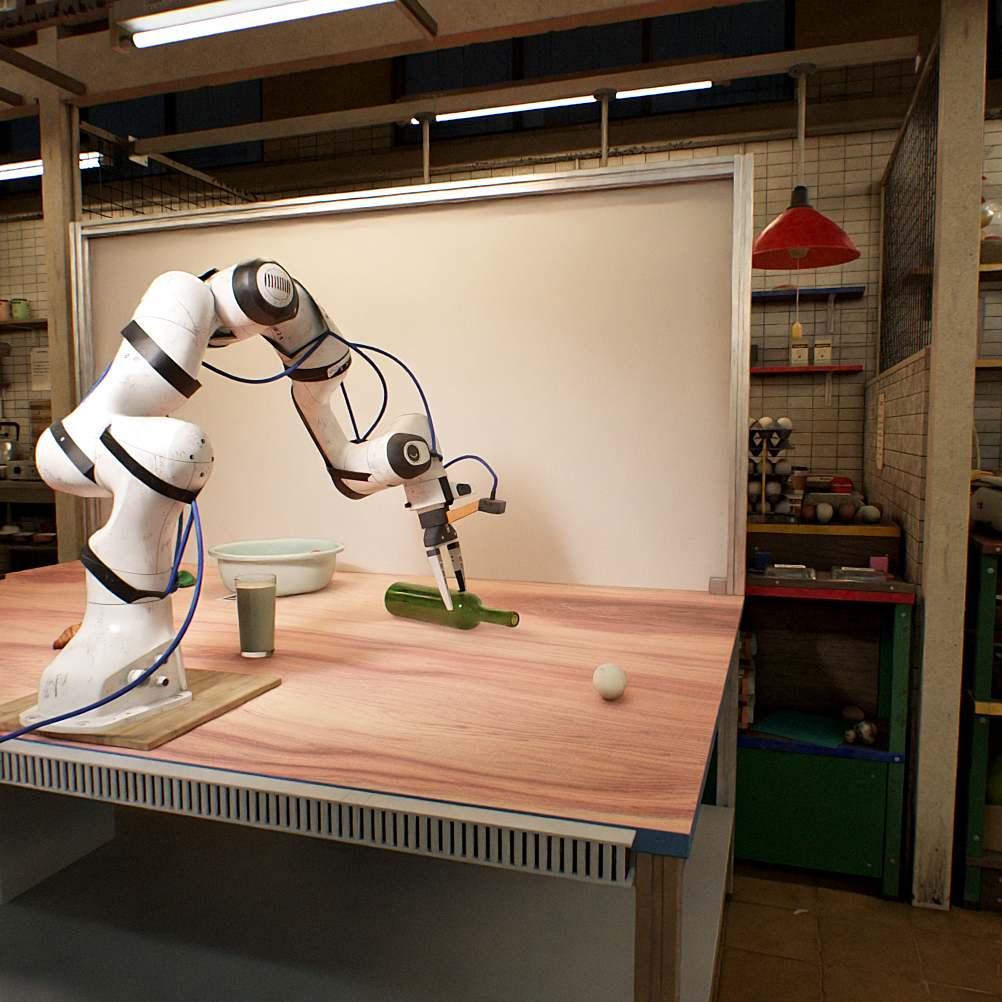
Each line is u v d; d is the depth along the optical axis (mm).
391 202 2172
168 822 1944
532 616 1773
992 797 2052
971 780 1967
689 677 1330
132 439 1114
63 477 1153
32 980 1375
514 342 2142
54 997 1333
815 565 2288
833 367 3360
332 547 2151
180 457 1110
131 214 4584
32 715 1097
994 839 2003
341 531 2339
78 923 1539
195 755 1014
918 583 2021
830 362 3468
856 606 2254
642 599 1947
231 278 1290
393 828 883
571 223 2072
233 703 1185
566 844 822
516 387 2150
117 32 2022
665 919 838
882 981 1732
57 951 1454
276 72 2420
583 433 2106
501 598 1965
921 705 1968
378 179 4087
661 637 1589
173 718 1111
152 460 1105
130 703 1120
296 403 1528
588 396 2094
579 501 2123
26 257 4837
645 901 843
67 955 1443
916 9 3329
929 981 1730
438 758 1005
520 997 1338
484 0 2159
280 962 1427
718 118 3528
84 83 2570
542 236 2097
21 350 4903
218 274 1319
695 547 2043
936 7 3307
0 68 2669
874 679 2255
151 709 1122
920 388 2038
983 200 3125
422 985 1368
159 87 2517
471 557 2225
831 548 2272
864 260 3466
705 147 3625
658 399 2042
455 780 941
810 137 3491
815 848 2082
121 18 2001
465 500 2218
